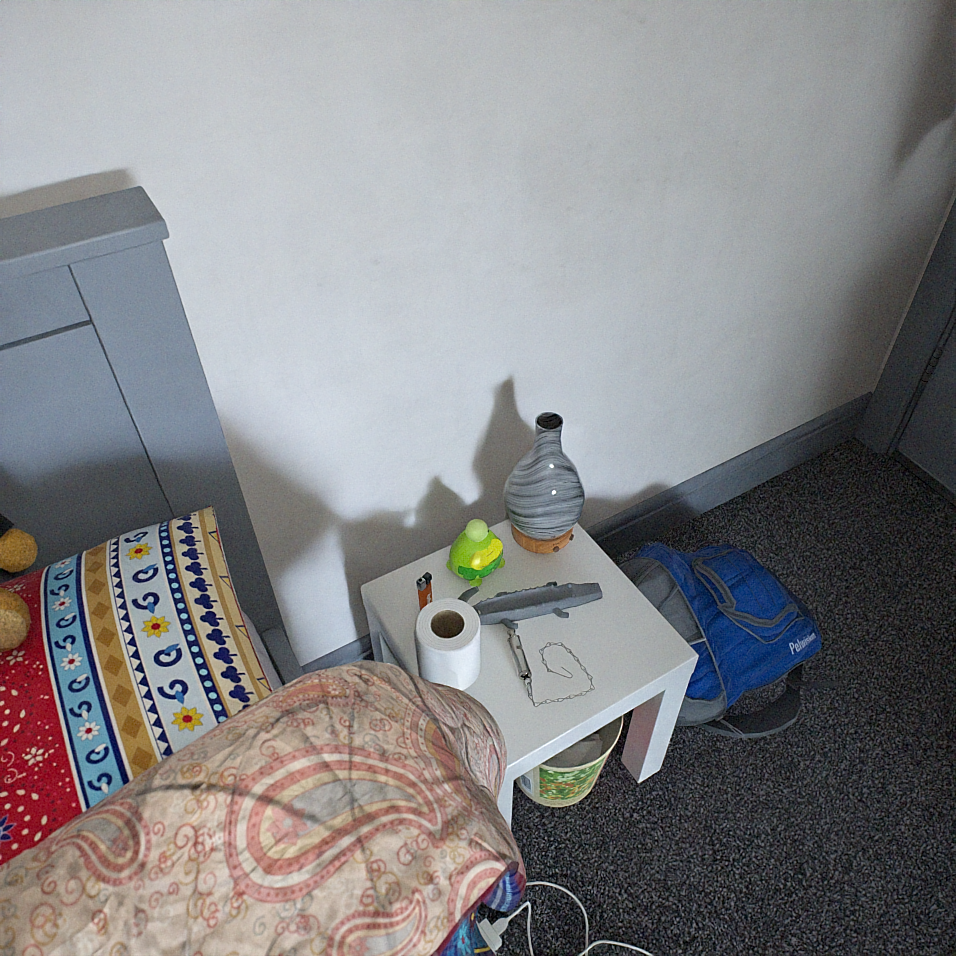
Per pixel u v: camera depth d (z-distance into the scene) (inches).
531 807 52.30
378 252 37.69
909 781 53.40
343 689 23.80
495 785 31.84
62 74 27.03
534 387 49.33
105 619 27.11
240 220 33.29
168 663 26.29
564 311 46.64
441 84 34.26
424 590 44.29
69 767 23.23
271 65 30.28
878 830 51.28
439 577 47.84
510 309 44.31
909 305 67.49
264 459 41.69
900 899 48.39
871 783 53.34
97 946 17.40
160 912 18.07
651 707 47.28
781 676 57.31
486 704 42.00
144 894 18.13
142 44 27.70
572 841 50.75
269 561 46.48
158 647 26.65
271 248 34.76
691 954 46.46
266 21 29.28
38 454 30.21
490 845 22.04
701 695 52.08
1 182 28.01
